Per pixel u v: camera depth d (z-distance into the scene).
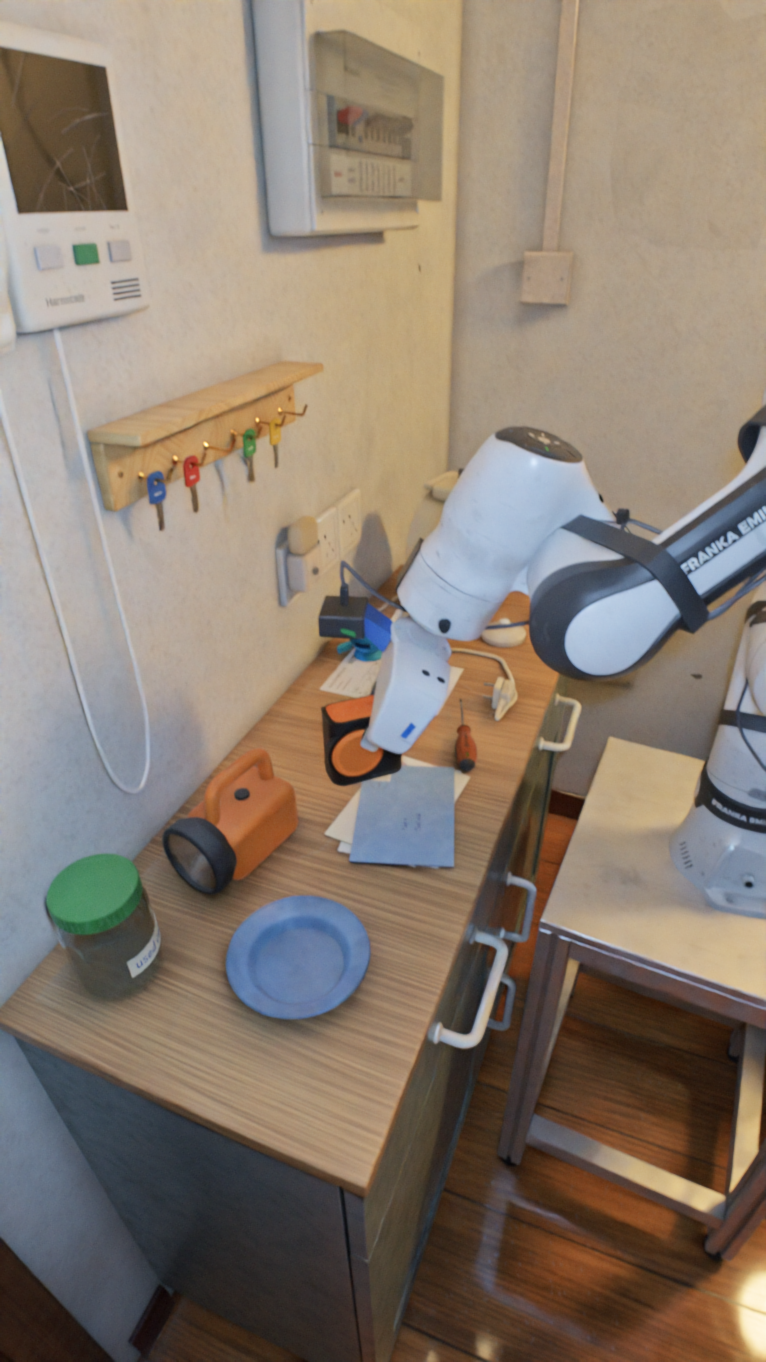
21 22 0.452
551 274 1.270
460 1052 0.982
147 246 0.607
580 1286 1.075
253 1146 0.539
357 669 1.076
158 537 0.704
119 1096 0.619
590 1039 1.416
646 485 1.426
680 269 1.214
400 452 1.276
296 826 0.791
